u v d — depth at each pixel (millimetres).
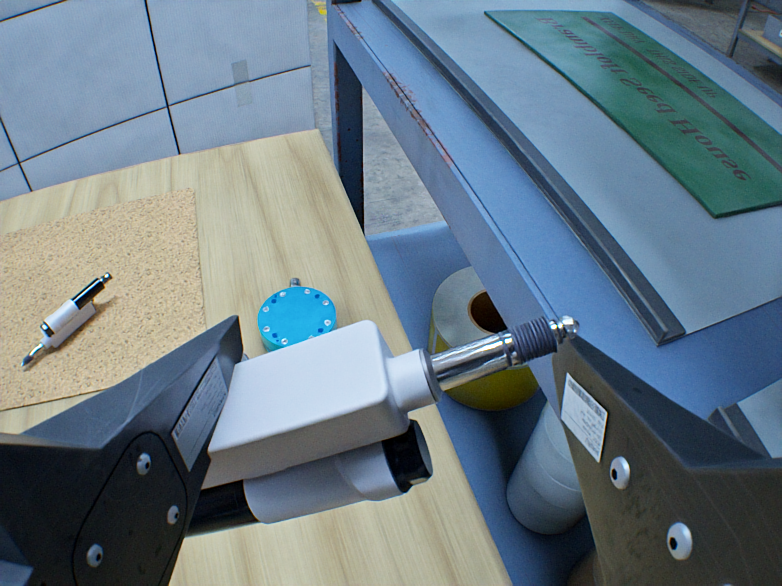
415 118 428
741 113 469
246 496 120
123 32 1219
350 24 574
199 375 103
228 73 1479
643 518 82
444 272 895
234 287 565
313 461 120
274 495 119
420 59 506
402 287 870
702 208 360
